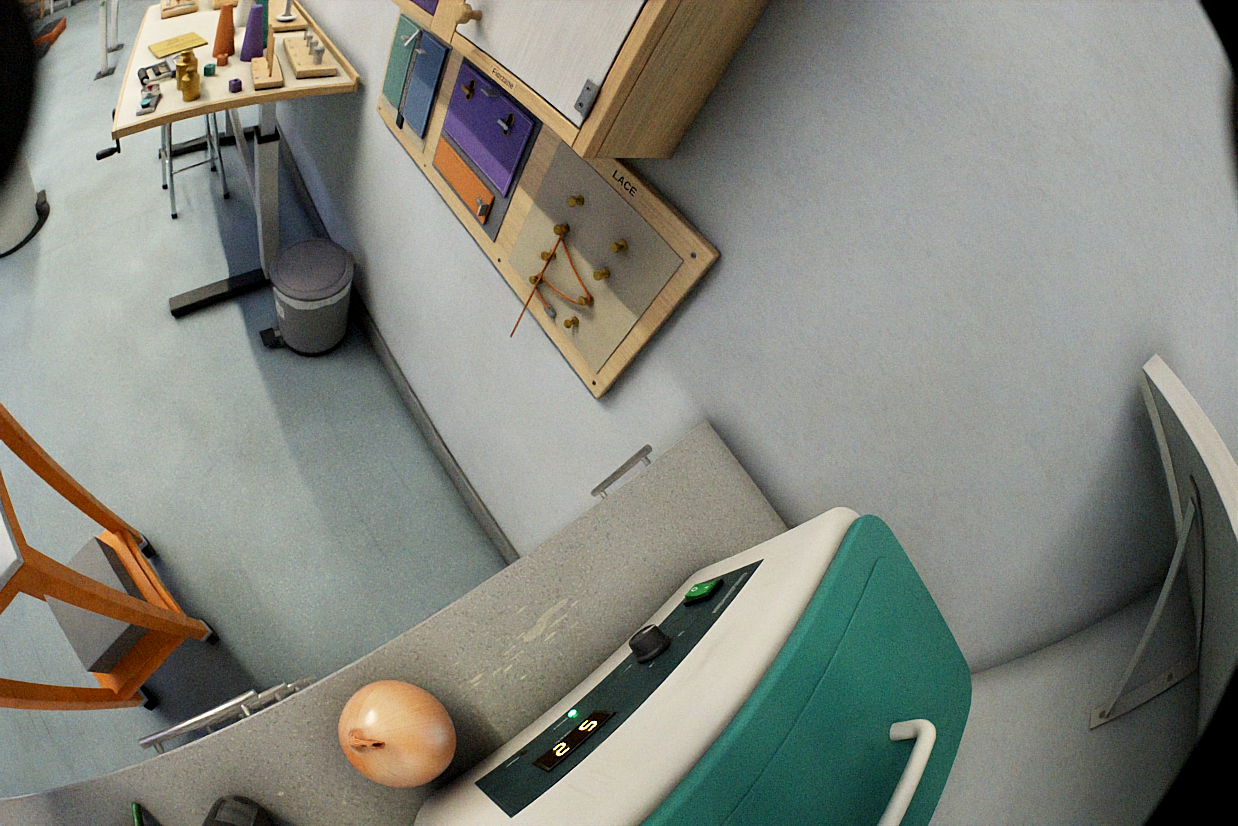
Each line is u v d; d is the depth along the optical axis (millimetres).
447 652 310
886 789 150
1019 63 186
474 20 433
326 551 1042
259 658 809
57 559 618
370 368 1396
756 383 515
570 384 770
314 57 881
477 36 440
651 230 527
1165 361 139
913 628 231
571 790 163
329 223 1473
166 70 725
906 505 406
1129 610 158
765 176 422
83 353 931
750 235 460
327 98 1198
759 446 538
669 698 206
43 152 1111
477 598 346
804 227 412
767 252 452
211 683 710
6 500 211
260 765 196
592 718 235
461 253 884
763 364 500
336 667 886
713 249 491
